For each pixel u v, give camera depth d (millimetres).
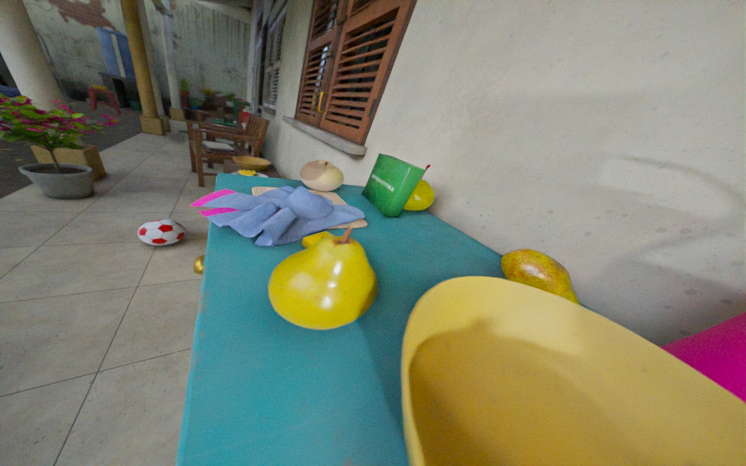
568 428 133
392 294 212
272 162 2446
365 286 142
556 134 326
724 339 144
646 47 255
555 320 169
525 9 359
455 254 328
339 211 356
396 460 104
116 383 627
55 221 1152
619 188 274
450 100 481
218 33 4792
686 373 130
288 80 1772
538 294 172
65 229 1118
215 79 5275
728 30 213
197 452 92
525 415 134
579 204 305
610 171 280
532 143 352
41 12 3783
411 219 424
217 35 4806
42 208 1219
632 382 141
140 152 2413
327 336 155
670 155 242
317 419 111
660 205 248
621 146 272
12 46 1128
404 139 608
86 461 495
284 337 146
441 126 502
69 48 4143
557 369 163
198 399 107
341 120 966
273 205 284
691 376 128
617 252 275
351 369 138
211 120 2696
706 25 223
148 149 2570
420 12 554
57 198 1319
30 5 3700
